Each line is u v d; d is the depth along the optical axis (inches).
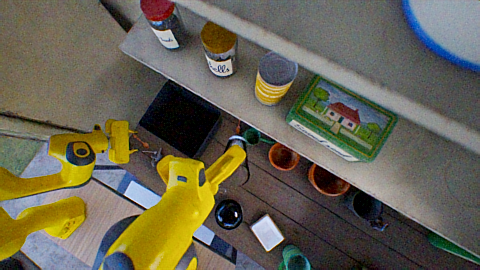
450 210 15.24
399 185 15.86
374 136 14.34
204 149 33.99
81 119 36.42
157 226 10.02
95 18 29.22
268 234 31.25
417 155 16.12
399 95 5.17
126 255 8.77
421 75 5.18
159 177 35.29
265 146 34.53
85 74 32.47
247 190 33.60
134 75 42.29
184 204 11.84
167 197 12.24
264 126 17.65
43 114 29.97
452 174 15.65
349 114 14.76
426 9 4.92
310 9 5.80
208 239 55.32
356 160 15.16
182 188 12.76
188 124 35.02
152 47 20.06
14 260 50.04
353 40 5.52
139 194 59.23
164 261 9.45
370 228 30.91
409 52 5.32
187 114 35.32
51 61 27.15
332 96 15.11
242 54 19.04
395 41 5.40
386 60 5.34
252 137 34.78
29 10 22.51
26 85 26.08
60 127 34.26
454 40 4.75
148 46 20.12
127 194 59.56
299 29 5.72
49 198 40.85
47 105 29.78
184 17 20.32
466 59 4.90
